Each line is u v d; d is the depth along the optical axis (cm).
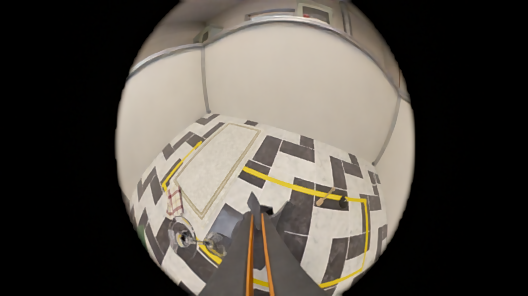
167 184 25.3
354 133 42.2
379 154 32.2
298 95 49.3
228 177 35.5
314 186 34.2
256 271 11.9
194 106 67.2
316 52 30.9
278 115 61.3
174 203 19.6
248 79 55.0
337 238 16.0
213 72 59.6
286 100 53.9
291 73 43.9
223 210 25.8
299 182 36.0
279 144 53.2
